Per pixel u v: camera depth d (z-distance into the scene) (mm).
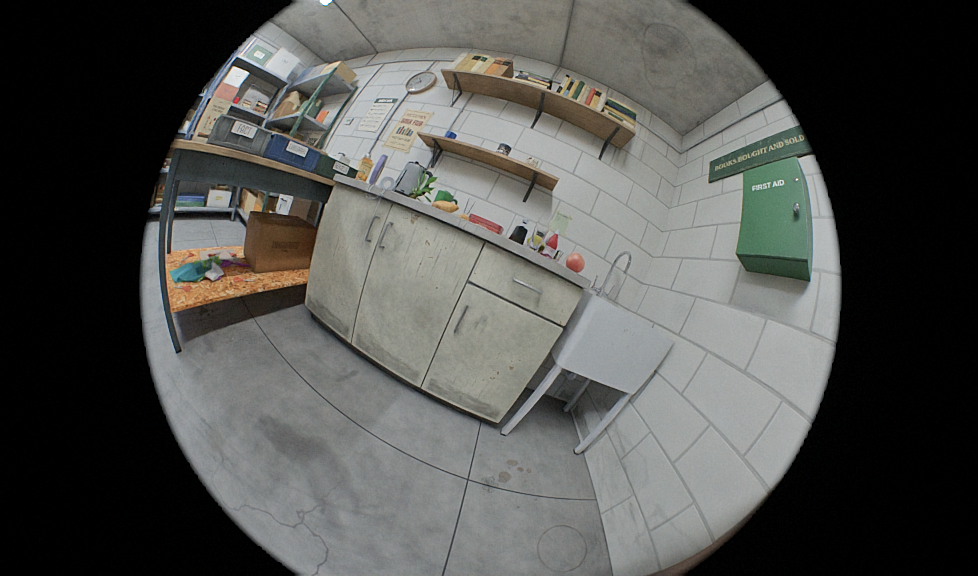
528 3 393
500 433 896
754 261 321
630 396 793
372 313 838
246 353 450
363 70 1152
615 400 953
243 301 631
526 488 596
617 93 997
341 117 1276
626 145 1091
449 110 1196
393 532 249
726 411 293
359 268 814
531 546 302
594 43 604
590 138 1124
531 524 409
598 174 1165
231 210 997
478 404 847
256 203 1114
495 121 1183
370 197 717
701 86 370
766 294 277
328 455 394
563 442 964
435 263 770
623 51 547
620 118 861
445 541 279
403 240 771
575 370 785
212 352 274
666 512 213
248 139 244
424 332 819
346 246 807
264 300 783
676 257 941
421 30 788
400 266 789
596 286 1285
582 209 1222
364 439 547
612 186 1166
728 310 471
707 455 256
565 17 448
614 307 712
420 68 1128
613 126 900
